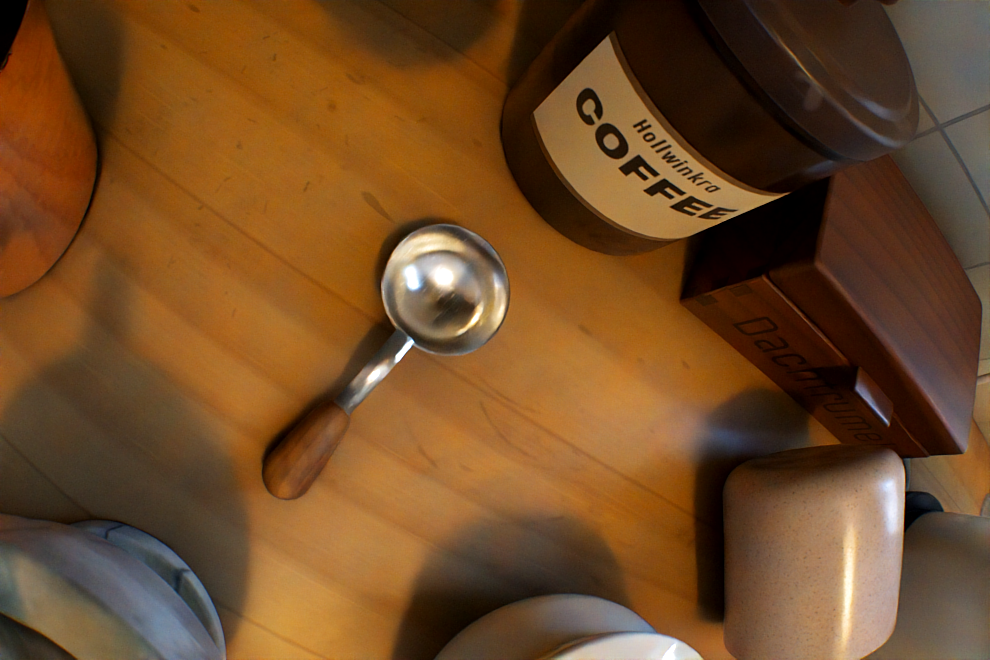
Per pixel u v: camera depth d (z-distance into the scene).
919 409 0.206
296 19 0.186
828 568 0.166
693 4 0.115
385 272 0.171
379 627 0.169
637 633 0.136
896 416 0.223
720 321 0.234
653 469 0.221
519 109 0.197
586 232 0.208
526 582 0.193
